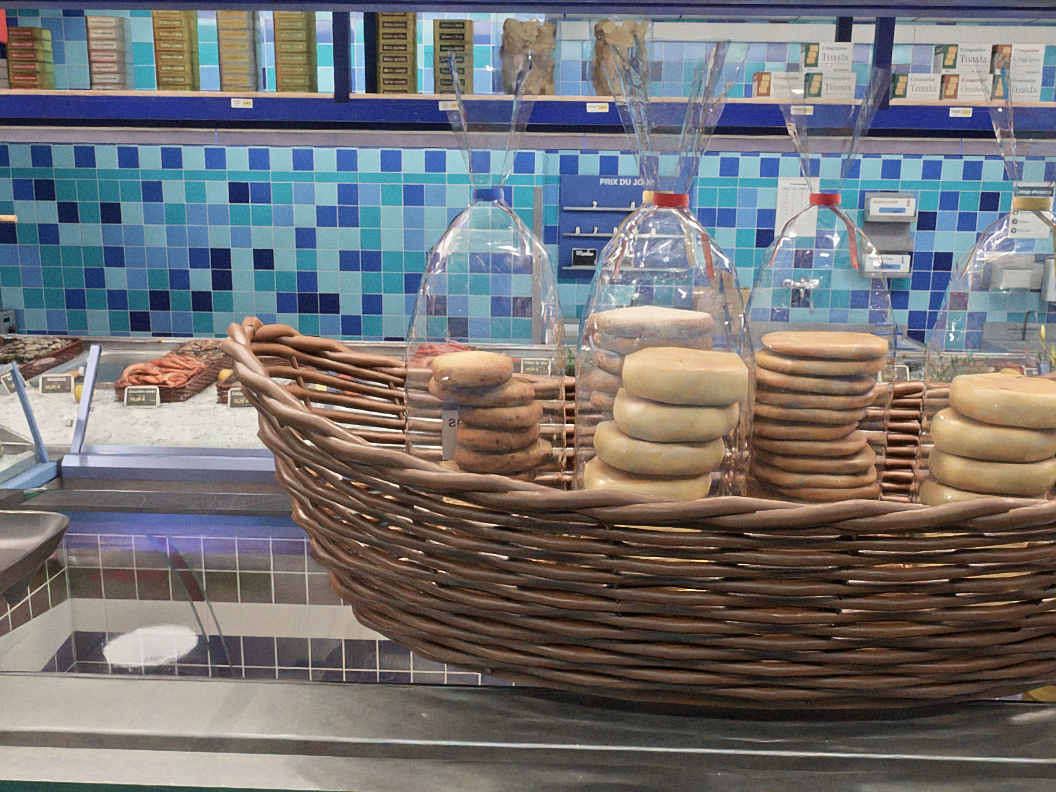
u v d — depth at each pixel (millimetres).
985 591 393
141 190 4943
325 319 5053
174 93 2595
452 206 4910
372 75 2962
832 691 418
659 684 422
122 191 4947
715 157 5388
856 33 5185
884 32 2510
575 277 5538
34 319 5103
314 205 4931
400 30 2600
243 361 447
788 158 5377
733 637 403
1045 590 401
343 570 456
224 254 4999
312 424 416
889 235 5442
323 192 4916
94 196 4957
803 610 395
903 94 2567
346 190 4910
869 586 390
